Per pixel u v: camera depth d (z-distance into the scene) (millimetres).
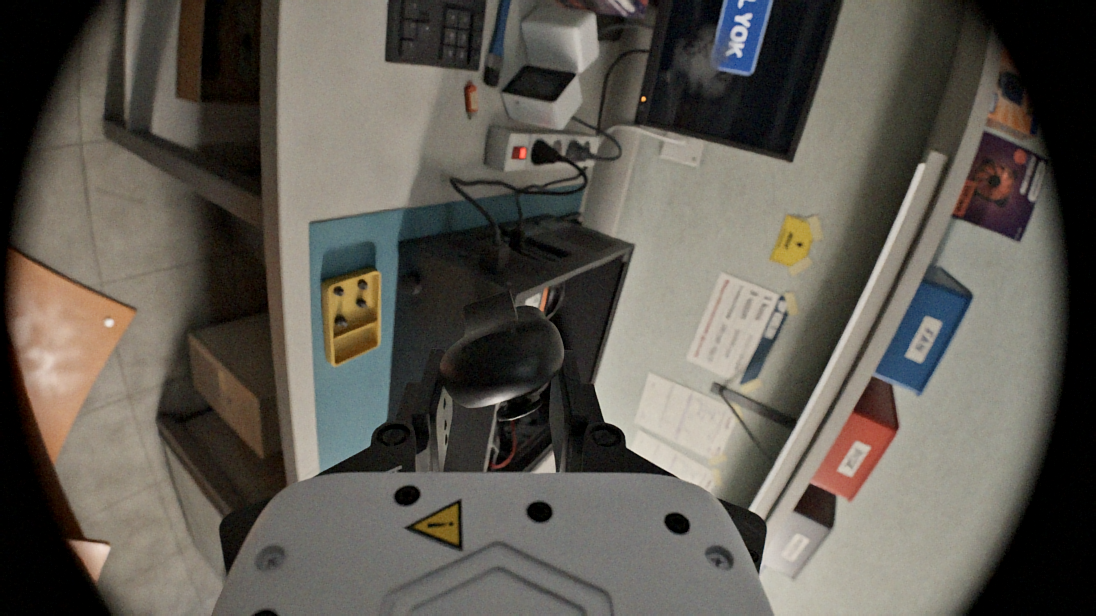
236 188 554
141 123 775
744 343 921
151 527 1258
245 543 81
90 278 934
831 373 629
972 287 680
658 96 761
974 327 691
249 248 1101
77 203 859
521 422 902
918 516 809
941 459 765
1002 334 667
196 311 1192
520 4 601
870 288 580
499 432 814
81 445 1013
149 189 986
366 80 457
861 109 708
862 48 681
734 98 697
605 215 987
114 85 838
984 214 548
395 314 621
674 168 905
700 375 992
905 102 669
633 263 1007
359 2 415
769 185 820
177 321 1154
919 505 804
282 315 482
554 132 759
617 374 1105
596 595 75
